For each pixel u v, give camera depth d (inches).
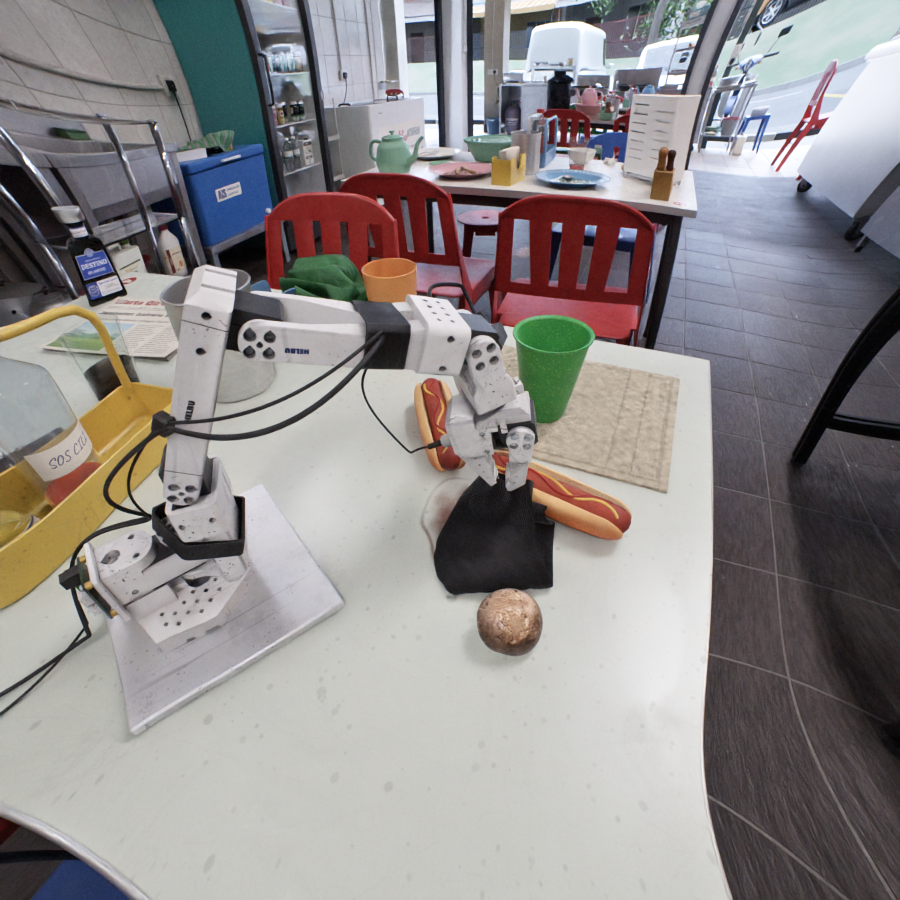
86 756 11.59
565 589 15.03
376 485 18.91
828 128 170.17
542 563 14.89
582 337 19.98
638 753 11.14
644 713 11.92
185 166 91.36
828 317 93.76
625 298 48.62
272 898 9.55
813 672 39.45
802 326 90.67
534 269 49.12
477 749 11.51
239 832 10.21
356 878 9.58
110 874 10.22
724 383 75.14
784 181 202.61
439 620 14.36
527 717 12.08
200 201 96.59
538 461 19.69
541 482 17.03
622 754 11.15
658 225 136.67
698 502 17.62
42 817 11.02
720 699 38.01
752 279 109.82
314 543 16.78
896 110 134.54
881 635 42.20
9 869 33.81
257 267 123.75
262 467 19.97
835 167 149.48
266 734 11.83
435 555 16.06
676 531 16.62
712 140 316.46
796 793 33.75
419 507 17.92
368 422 22.15
